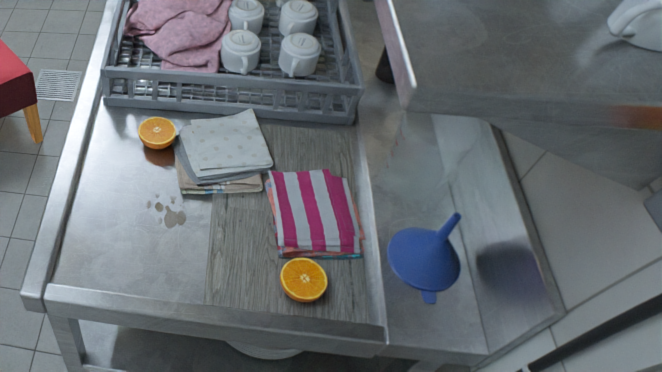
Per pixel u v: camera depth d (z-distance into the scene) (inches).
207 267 33.85
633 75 15.07
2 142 90.04
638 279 19.42
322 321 29.90
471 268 30.37
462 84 15.67
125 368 44.01
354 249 32.90
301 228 33.60
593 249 21.66
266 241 34.48
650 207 16.47
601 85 14.97
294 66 41.79
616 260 20.46
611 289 20.54
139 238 35.92
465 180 32.32
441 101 16.01
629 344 19.51
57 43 105.08
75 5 112.63
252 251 34.15
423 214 33.36
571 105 14.93
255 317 30.64
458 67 16.15
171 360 43.96
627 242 20.05
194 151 39.23
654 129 14.94
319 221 33.85
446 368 32.83
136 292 33.48
